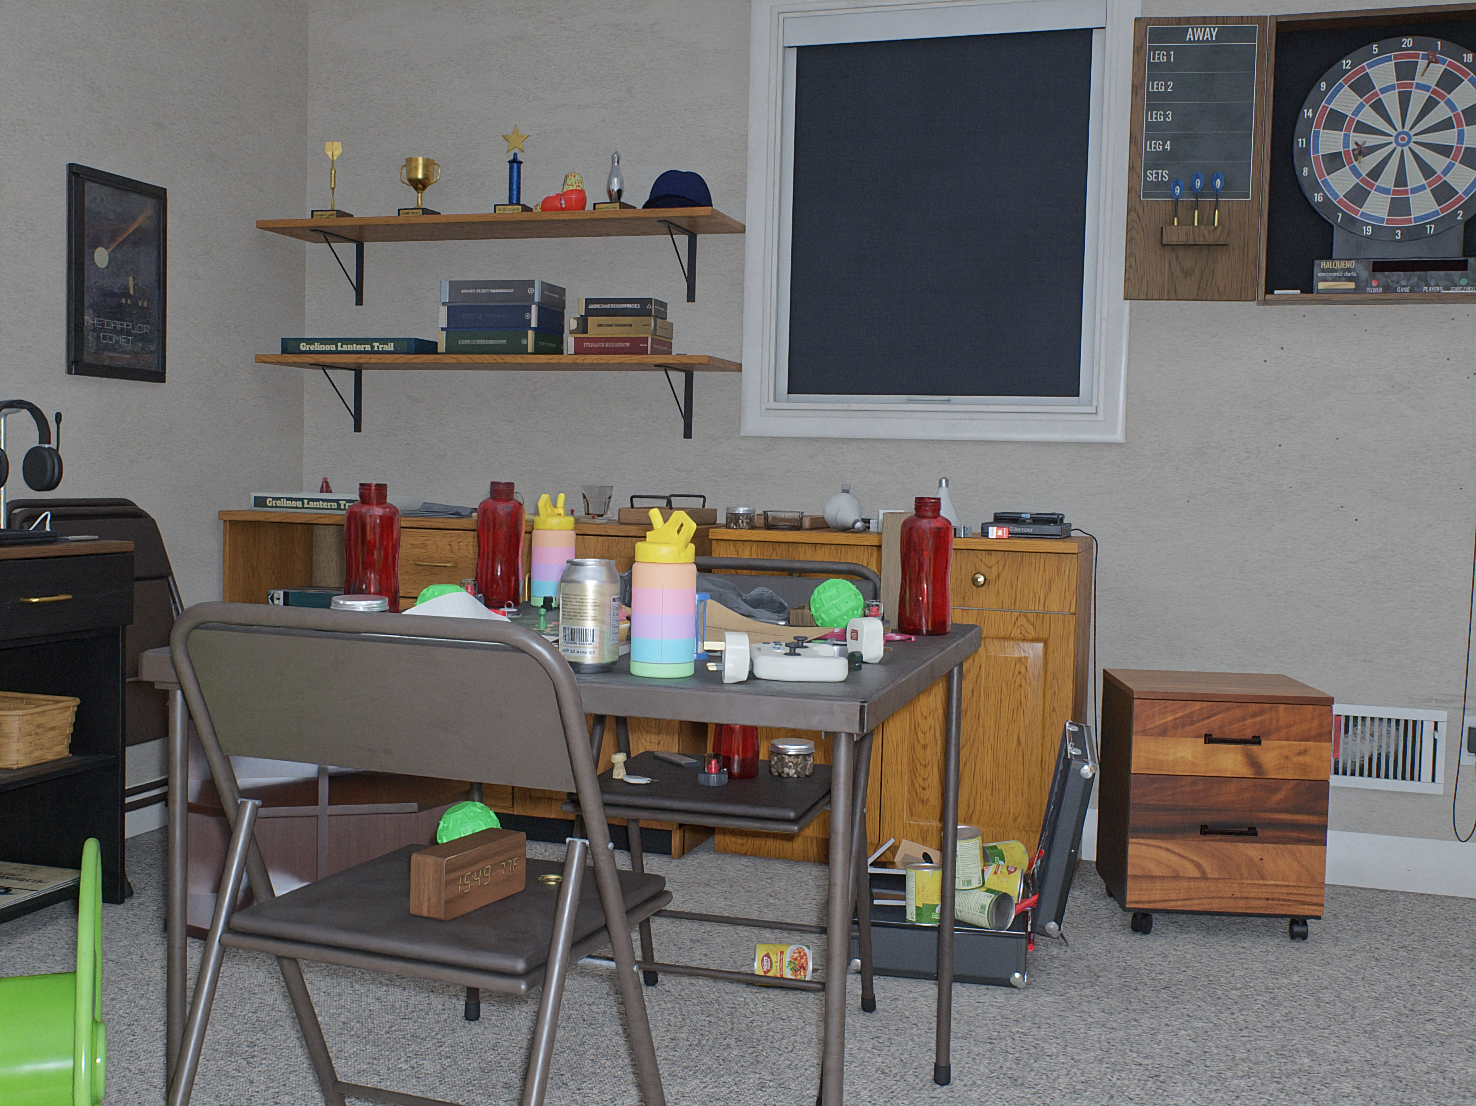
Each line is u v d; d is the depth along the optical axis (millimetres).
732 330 4053
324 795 3000
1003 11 3808
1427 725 3565
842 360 3996
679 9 4062
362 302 4379
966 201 3882
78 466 3595
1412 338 3553
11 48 3349
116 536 3582
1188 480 3717
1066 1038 2589
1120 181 3725
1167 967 2982
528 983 1501
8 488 3391
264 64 4214
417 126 4310
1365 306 3581
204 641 1592
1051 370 3834
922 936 2868
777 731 3646
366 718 1566
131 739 3475
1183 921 3298
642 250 4121
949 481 3894
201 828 3221
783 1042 2538
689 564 1671
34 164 3427
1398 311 3560
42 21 3432
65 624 3007
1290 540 3652
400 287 4347
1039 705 3462
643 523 3781
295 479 4431
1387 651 3596
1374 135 3524
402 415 4361
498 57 4226
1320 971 2982
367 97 4354
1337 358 3604
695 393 4091
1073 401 3815
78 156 3555
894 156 3933
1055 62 3802
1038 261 3834
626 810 2271
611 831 3796
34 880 3127
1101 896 3479
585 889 1755
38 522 3368
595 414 4181
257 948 1606
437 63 4283
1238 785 3131
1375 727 3599
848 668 1776
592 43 4141
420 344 4083
